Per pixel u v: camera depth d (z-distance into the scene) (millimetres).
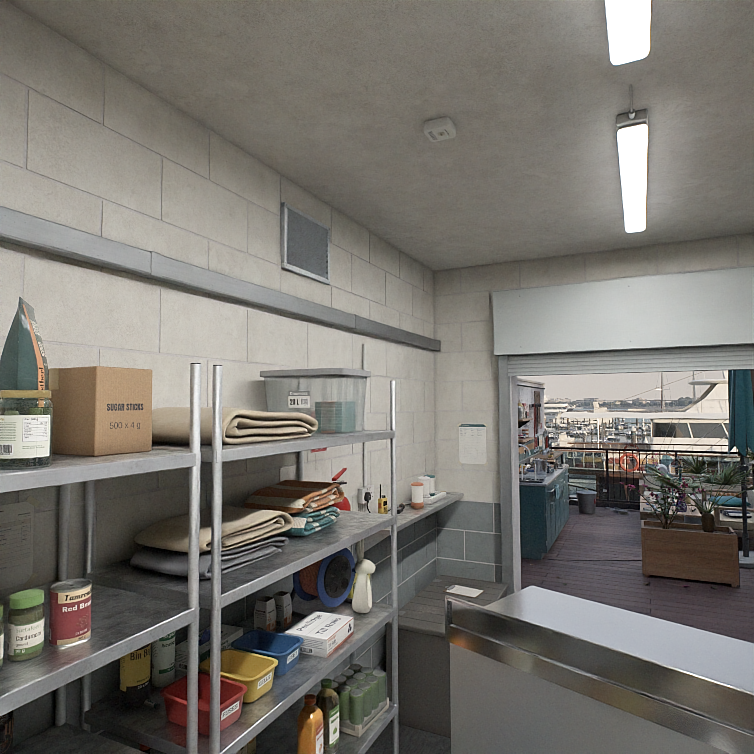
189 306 1948
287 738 2042
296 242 2556
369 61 1664
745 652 1738
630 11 1341
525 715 1743
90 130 1612
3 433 945
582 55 1643
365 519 2230
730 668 1634
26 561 1410
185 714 1431
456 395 4166
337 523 2159
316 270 2688
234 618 2116
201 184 2019
